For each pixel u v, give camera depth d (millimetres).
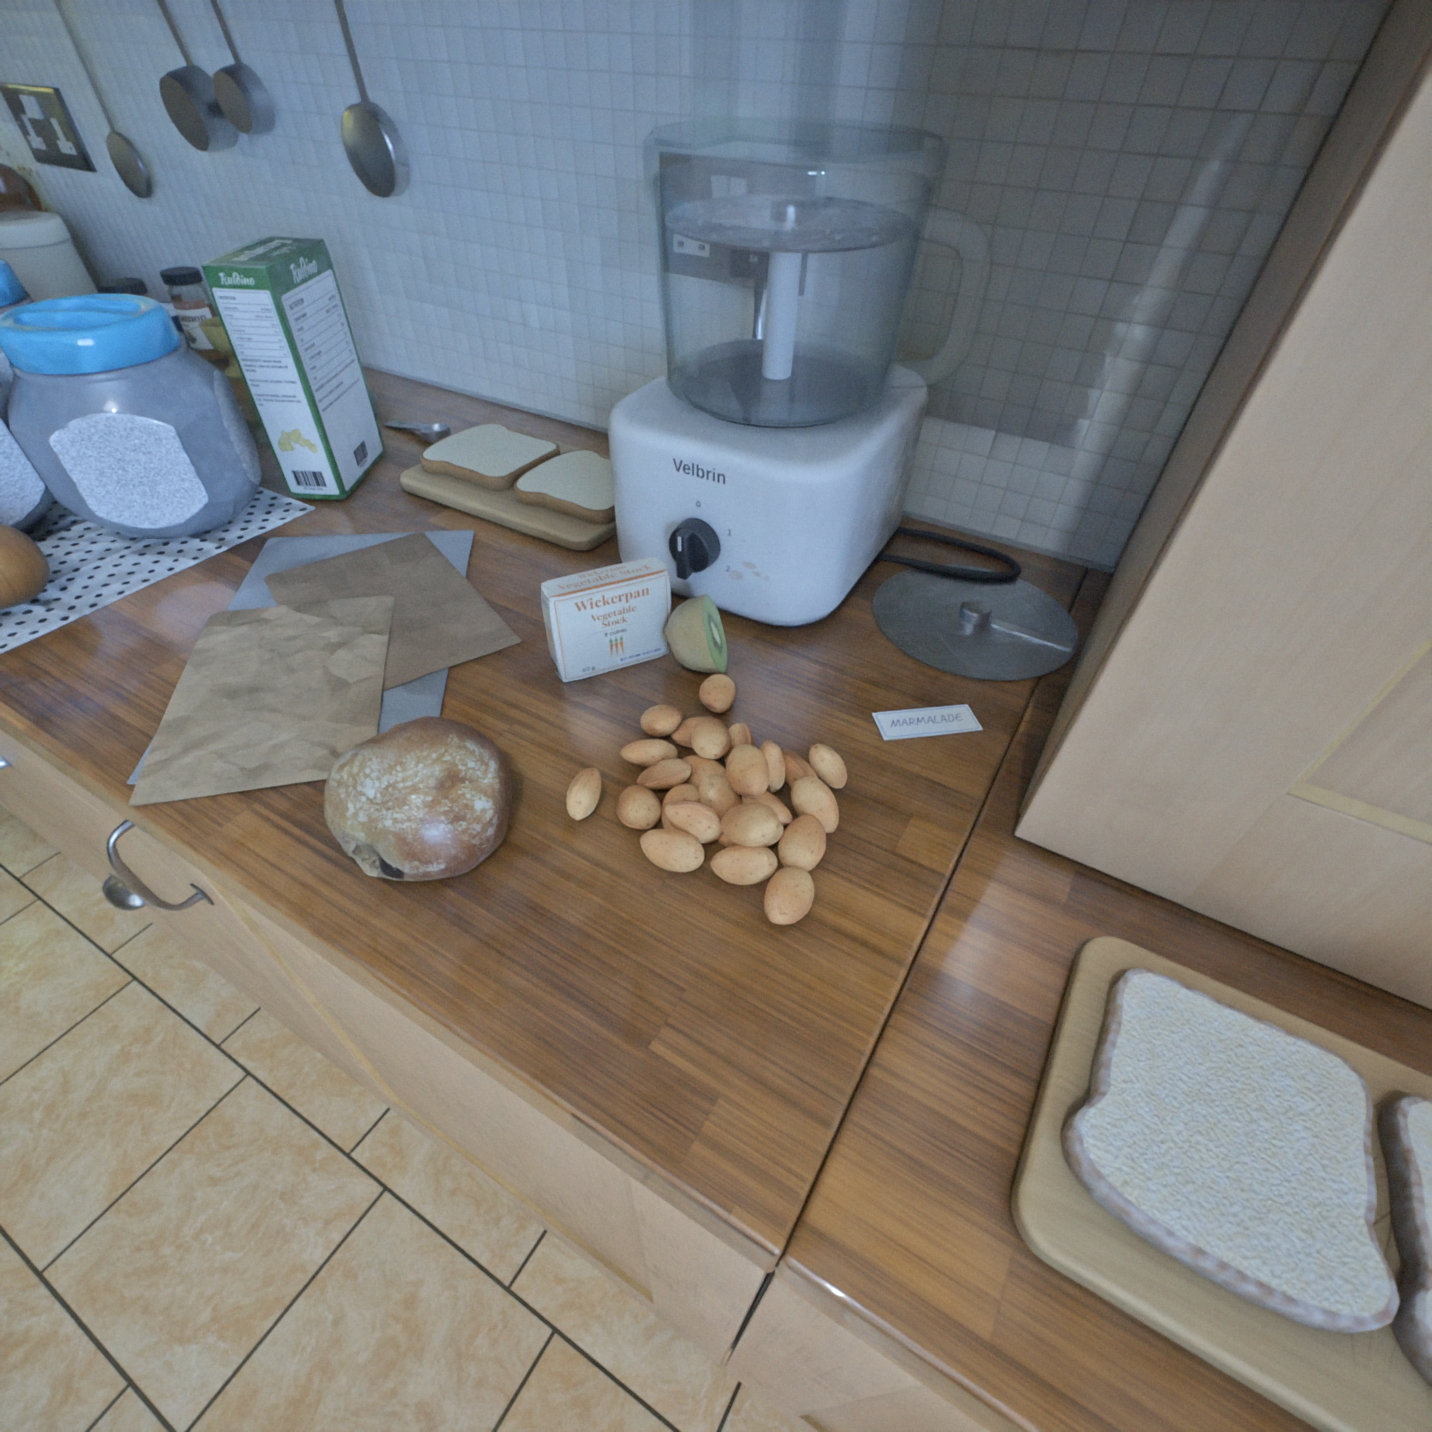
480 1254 1035
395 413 851
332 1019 765
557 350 793
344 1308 989
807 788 411
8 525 595
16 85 969
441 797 370
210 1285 1003
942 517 684
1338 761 307
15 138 1052
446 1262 1027
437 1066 589
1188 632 300
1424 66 192
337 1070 1210
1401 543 246
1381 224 205
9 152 1080
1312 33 403
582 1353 962
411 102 703
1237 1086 299
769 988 354
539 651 538
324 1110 1165
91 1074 1197
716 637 506
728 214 473
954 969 363
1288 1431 245
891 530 620
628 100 603
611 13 571
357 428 710
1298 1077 302
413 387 912
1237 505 264
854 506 497
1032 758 470
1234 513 266
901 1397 437
